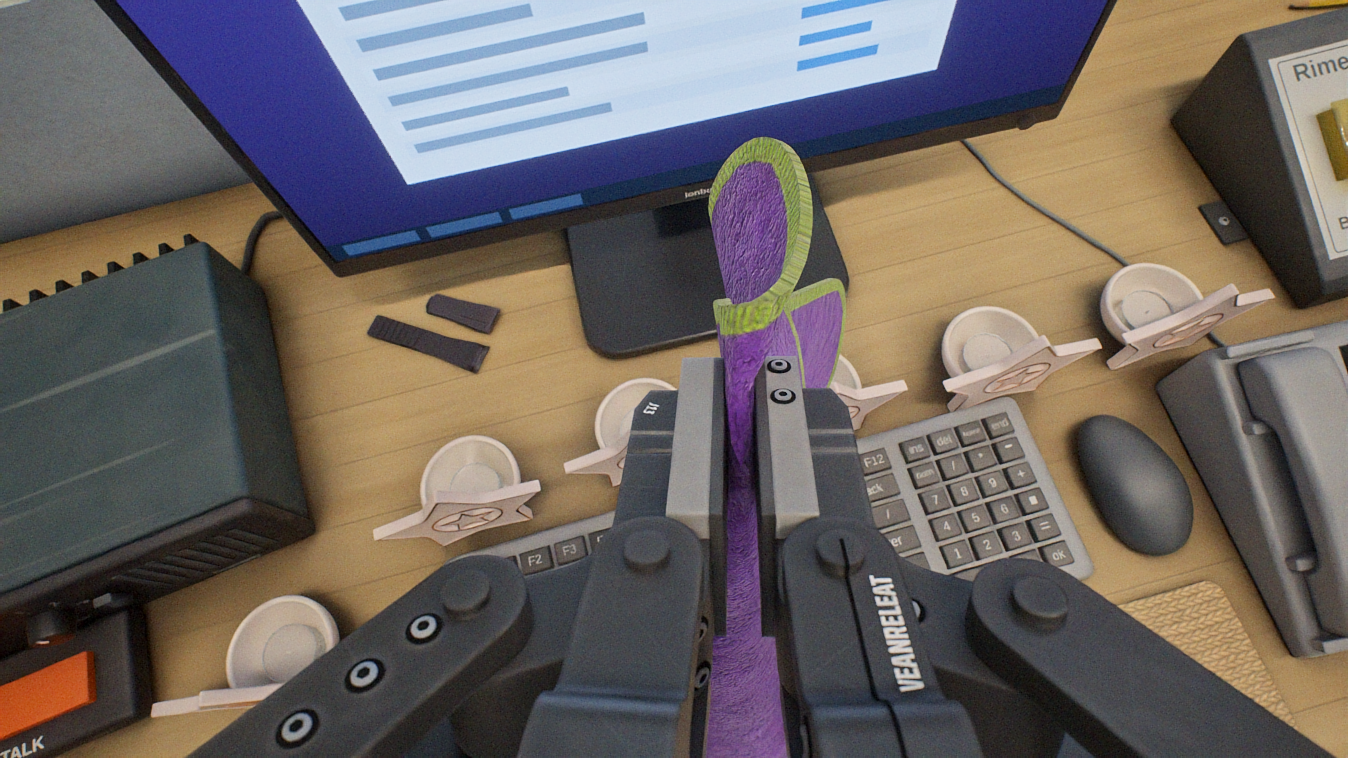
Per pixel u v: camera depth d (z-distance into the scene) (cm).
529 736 5.8
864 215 65.1
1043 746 7.3
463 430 59.2
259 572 55.5
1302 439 45.9
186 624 54.3
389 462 58.5
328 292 65.3
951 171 66.4
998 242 63.2
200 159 68.2
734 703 20.9
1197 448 53.4
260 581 55.3
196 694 52.3
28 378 53.1
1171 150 65.9
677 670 6.8
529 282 64.4
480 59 39.5
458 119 42.6
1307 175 56.5
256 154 41.7
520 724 7.8
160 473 49.5
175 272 56.1
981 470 53.5
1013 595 7.1
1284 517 48.5
